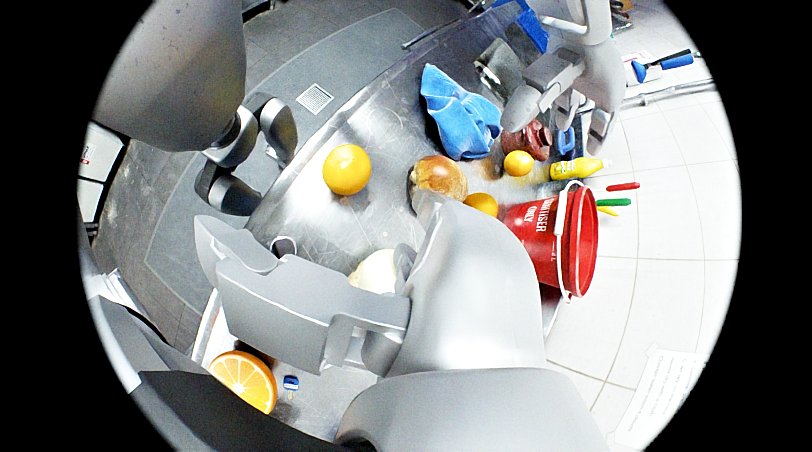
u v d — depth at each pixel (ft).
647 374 0.336
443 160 0.921
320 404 0.705
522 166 1.193
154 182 1.708
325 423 0.691
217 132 0.661
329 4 3.355
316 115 3.420
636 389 0.337
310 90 3.331
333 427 0.706
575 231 0.787
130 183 1.286
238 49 0.440
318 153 0.806
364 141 0.908
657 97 0.881
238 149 0.976
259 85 2.800
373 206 0.921
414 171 0.922
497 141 1.389
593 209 1.094
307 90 3.300
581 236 1.213
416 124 1.049
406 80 1.032
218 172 0.981
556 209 0.972
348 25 3.666
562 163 1.736
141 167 1.463
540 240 1.008
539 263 1.022
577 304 1.141
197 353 0.431
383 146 0.954
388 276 0.675
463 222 0.210
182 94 0.296
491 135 1.188
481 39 1.482
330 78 3.527
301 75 3.221
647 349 0.447
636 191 1.056
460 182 0.909
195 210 2.267
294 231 0.751
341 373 0.788
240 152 1.014
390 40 4.238
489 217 0.264
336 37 3.534
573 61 0.296
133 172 1.324
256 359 0.522
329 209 0.826
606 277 1.038
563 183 1.428
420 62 1.089
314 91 3.372
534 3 0.208
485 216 0.258
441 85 1.033
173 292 1.841
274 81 2.952
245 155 1.103
